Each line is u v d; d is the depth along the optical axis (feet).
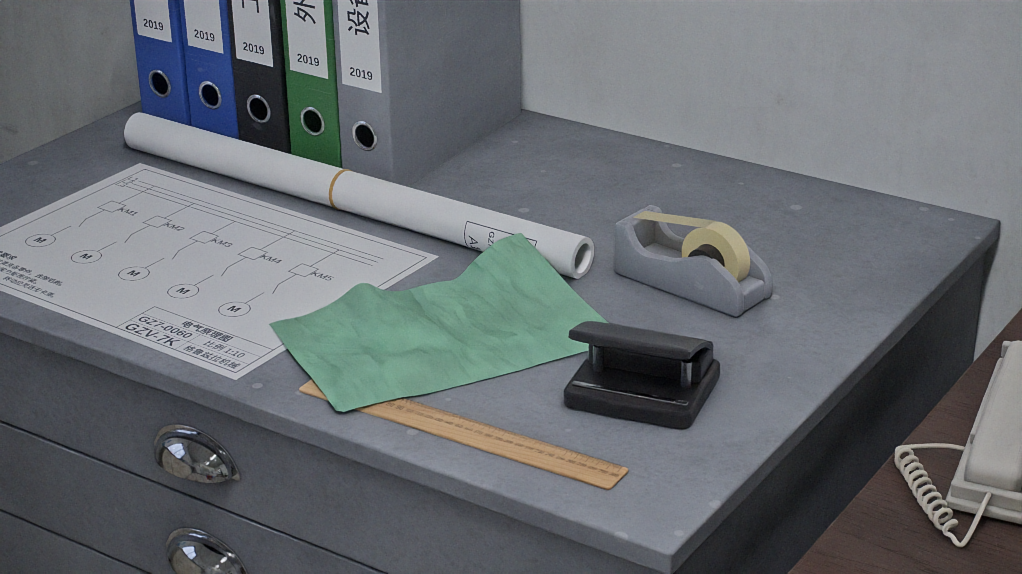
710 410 5.276
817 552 5.001
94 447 5.914
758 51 6.636
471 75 6.874
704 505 4.856
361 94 6.490
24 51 8.855
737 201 6.519
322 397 5.354
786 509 5.401
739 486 4.944
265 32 6.627
